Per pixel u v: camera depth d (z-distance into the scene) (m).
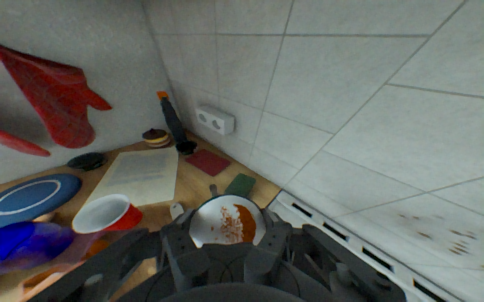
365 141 0.195
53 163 0.419
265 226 0.125
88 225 0.239
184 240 0.073
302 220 0.352
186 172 0.448
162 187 0.393
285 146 0.304
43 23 0.269
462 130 0.134
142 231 0.089
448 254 0.213
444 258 0.220
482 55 0.107
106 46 0.344
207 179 0.430
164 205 0.350
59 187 0.351
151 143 0.508
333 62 0.167
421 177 0.178
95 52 0.338
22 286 0.210
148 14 0.344
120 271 0.074
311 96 0.207
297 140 0.273
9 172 0.366
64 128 0.317
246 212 0.128
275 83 0.232
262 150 0.369
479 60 0.109
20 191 0.334
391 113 0.160
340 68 0.166
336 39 0.154
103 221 0.273
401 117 0.157
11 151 0.345
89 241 0.276
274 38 0.193
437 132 0.146
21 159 0.366
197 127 0.572
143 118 0.521
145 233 0.087
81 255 0.258
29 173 0.395
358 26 0.138
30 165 0.386
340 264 0.062
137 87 0.445
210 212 0.126
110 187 0.381
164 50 0.393
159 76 0.469
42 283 0.205
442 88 0.128
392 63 0.138
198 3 0.238
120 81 0.406
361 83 0.162
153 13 0.329
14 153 0.351
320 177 0.291
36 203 0.314
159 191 0.382
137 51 0.390
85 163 0.416
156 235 0.091
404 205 0.212
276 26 0.183
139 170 0.439
